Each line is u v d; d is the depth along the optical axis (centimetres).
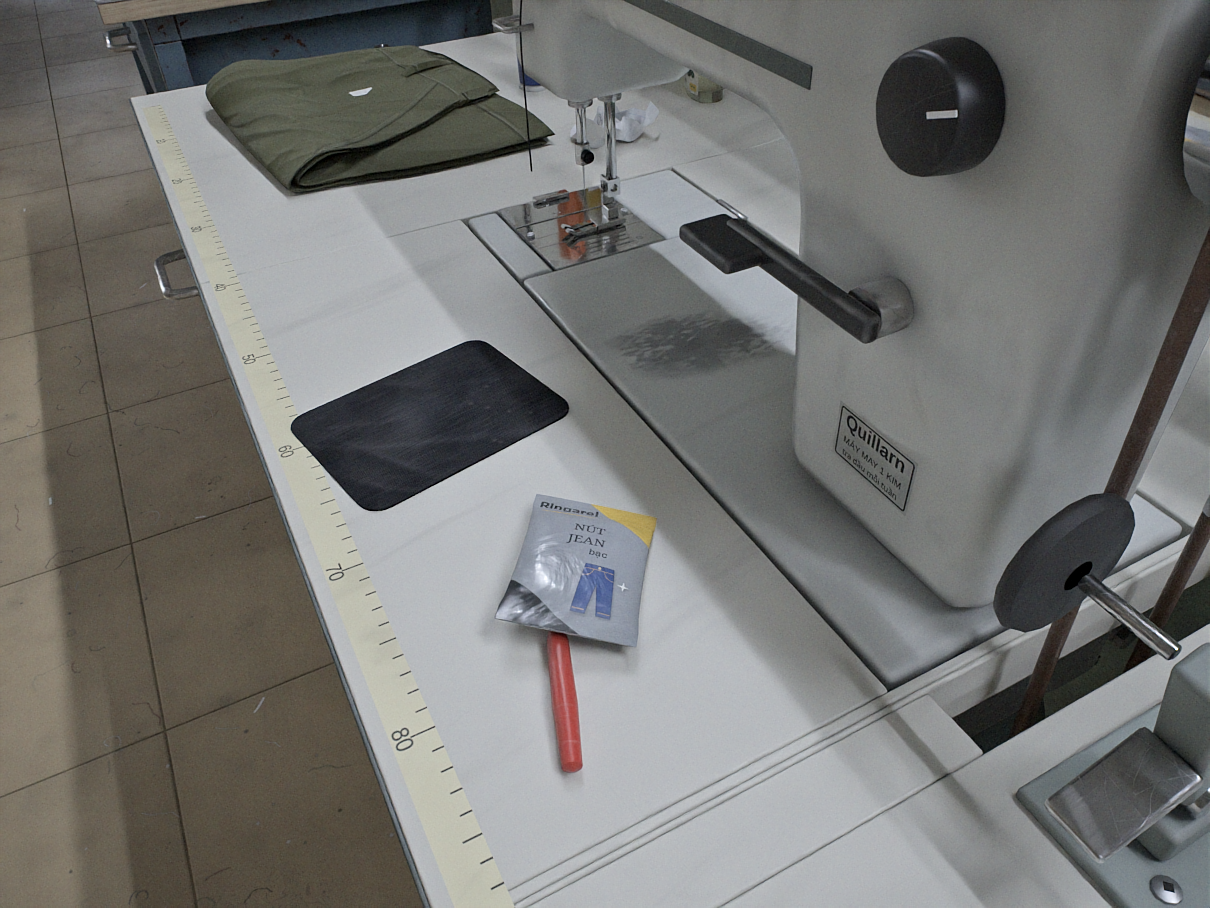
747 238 39.6
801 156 38.4
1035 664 41.5
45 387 186.7
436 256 66.3
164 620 139.5
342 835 112.9
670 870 32.1
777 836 32.9
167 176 78.2
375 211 72.1
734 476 47.4
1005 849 32.3
